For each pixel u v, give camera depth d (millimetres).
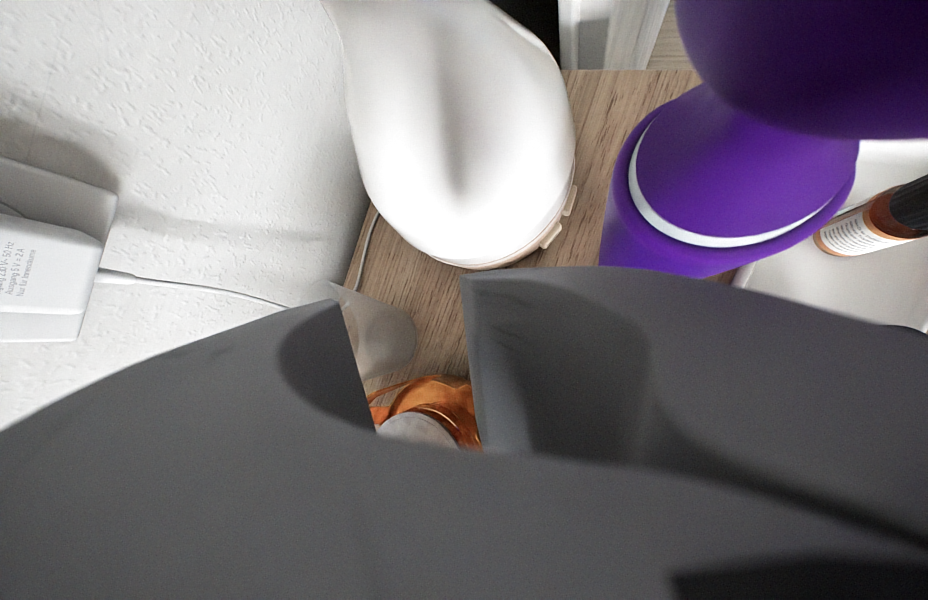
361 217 317
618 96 215
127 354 182
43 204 133
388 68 103
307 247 270
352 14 91
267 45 196
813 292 164
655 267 78
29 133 129
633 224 67
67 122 137
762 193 51
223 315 224
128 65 148
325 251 289
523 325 55
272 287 252
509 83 117
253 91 197
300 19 208
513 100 120
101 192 147
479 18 108
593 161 218
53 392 160
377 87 109
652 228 65
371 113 117
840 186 52
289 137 226
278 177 228
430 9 98
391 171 134
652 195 62
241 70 188
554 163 144
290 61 211
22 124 127
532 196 147
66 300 130
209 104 179
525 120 126
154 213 173
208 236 200
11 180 124
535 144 132
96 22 136
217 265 210
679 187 57
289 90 216
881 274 154
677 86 202
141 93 154
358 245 293
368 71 106
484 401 80
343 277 321
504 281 57
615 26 270
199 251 198
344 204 292
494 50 111
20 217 129
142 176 164
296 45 211
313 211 264
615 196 70
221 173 195
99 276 143
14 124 126
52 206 135
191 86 170
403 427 192
